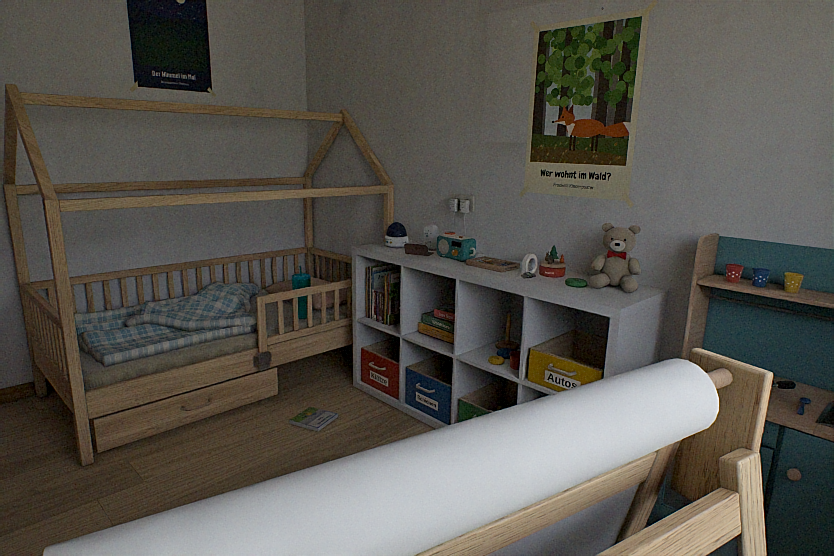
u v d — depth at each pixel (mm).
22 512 1961
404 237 2840
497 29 2492
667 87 2009
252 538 250
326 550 262
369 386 2957
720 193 1936
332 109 3452
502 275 2287
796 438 1553
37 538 1836
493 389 2654
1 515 1943
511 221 2600
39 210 2724
